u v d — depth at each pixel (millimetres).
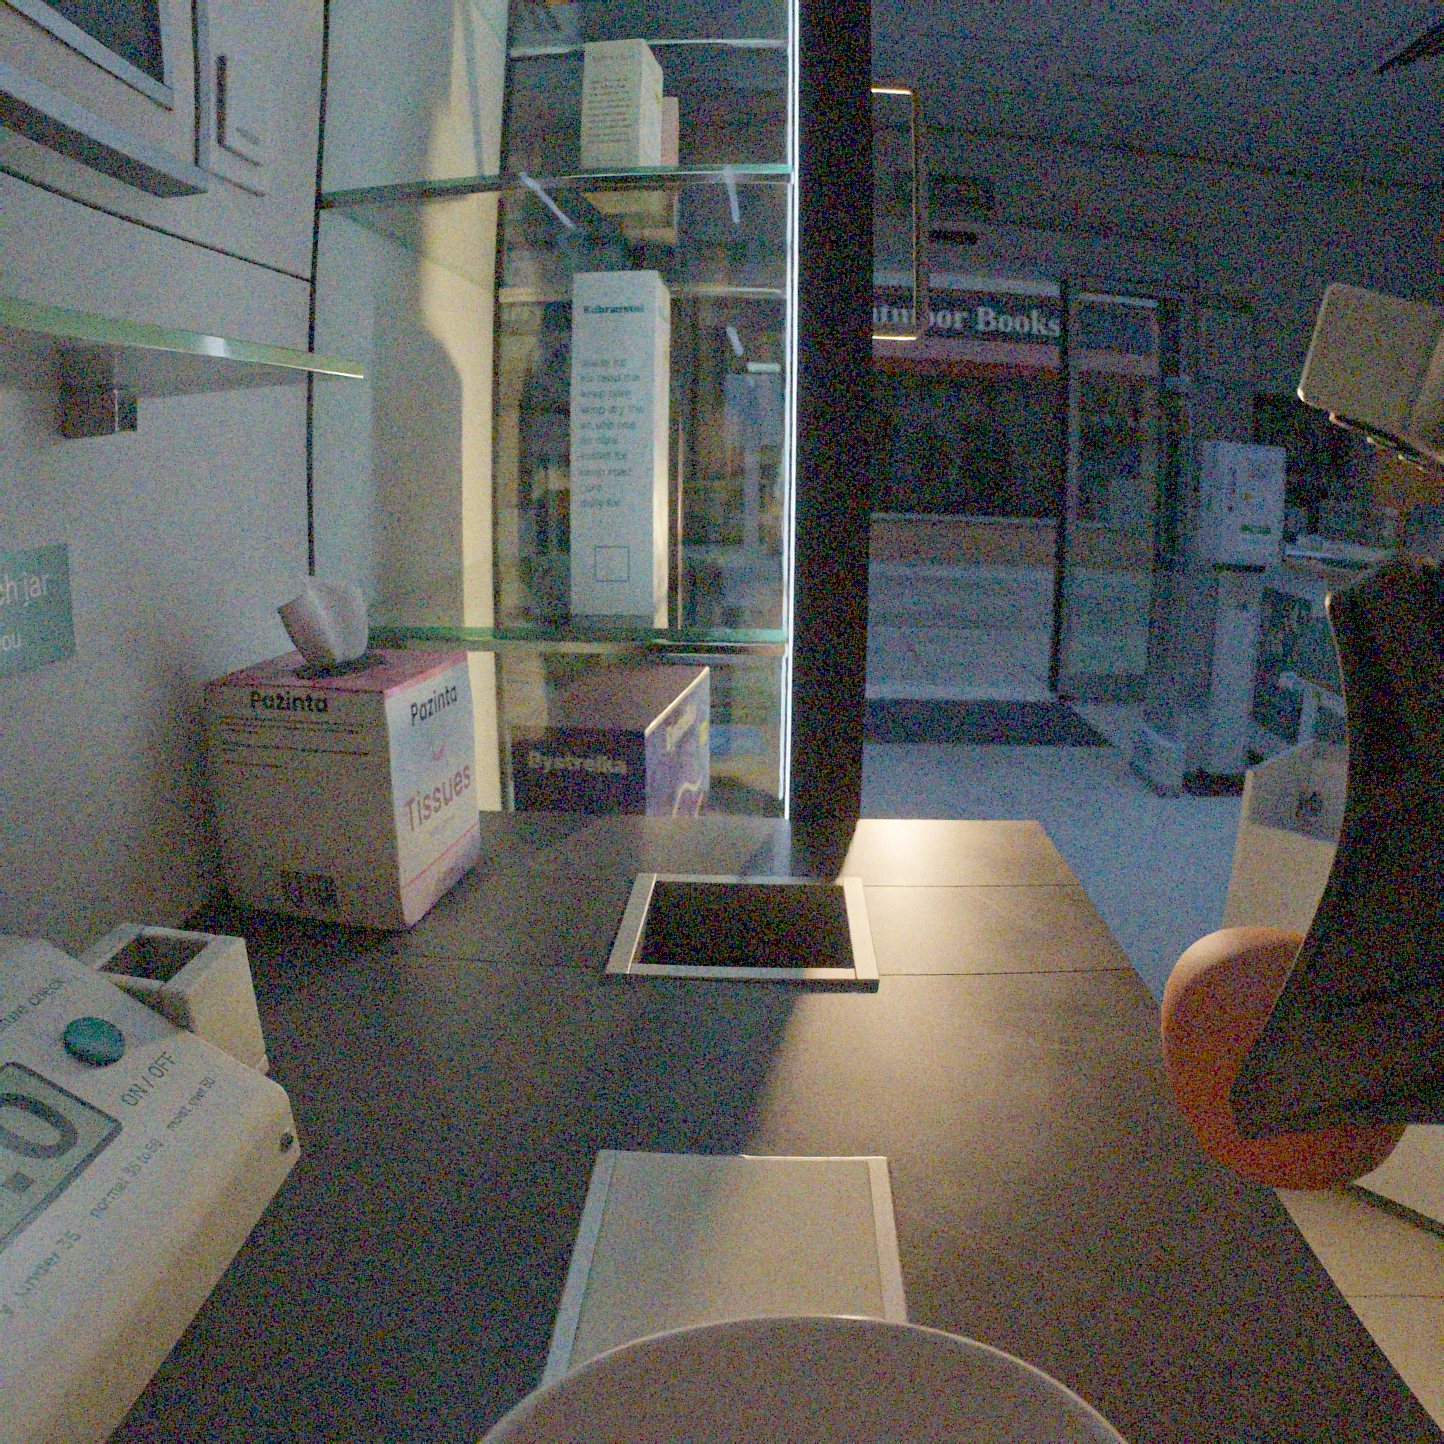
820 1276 275
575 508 751
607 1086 394
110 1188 248
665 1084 397
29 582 381
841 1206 308
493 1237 301
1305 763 1751
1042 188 4855
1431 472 222
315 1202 307
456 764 583
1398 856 177
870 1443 177
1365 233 4804
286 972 468
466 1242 297
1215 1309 260
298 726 503
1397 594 161
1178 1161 334
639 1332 251
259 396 588
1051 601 9245
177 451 498
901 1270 283
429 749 546
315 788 509
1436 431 177
